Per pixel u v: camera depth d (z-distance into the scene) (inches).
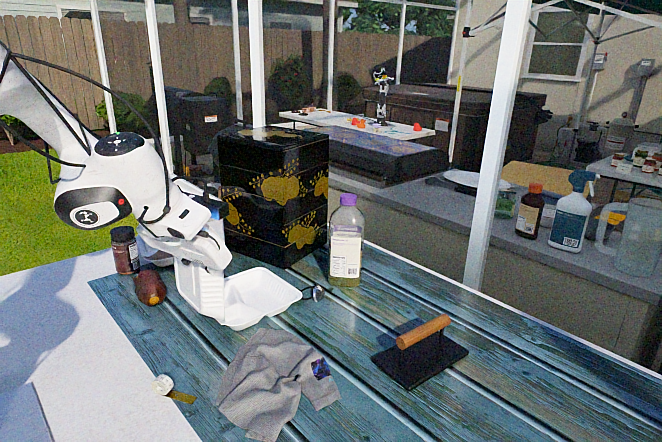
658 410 32.05
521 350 37.99
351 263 45.51
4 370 34.20
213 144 131.80
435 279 49.11
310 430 29.56
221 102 154.20
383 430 29.73
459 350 37.01
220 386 33.01
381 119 179.76
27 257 126.86
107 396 32.02
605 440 29.46
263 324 40.46
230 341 38.05
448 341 38.10
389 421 30.45
